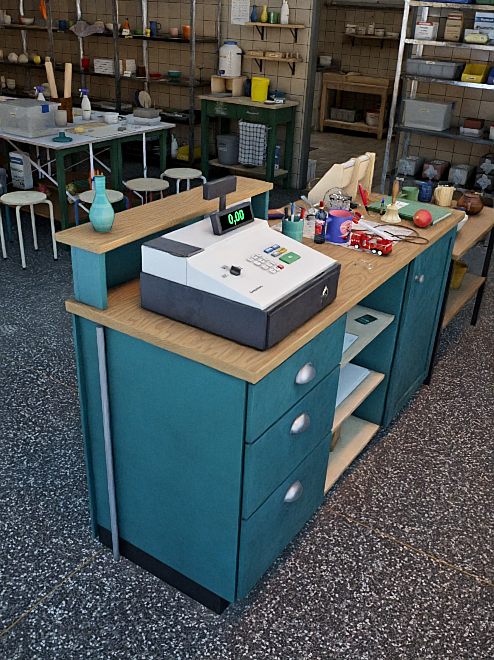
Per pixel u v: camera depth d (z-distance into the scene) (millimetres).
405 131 5223
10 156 5261
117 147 4813
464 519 2390
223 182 1835
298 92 6119
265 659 1842
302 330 1689
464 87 5275
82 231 1744
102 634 1890
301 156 6352
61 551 2168
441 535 2312
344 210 2334
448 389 3211
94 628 1907
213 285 1587
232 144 6343
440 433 2874
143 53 6910
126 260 1900
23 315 3735
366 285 1980
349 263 2141
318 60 9747
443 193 3561
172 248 1650
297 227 2201
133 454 1906
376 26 9097
